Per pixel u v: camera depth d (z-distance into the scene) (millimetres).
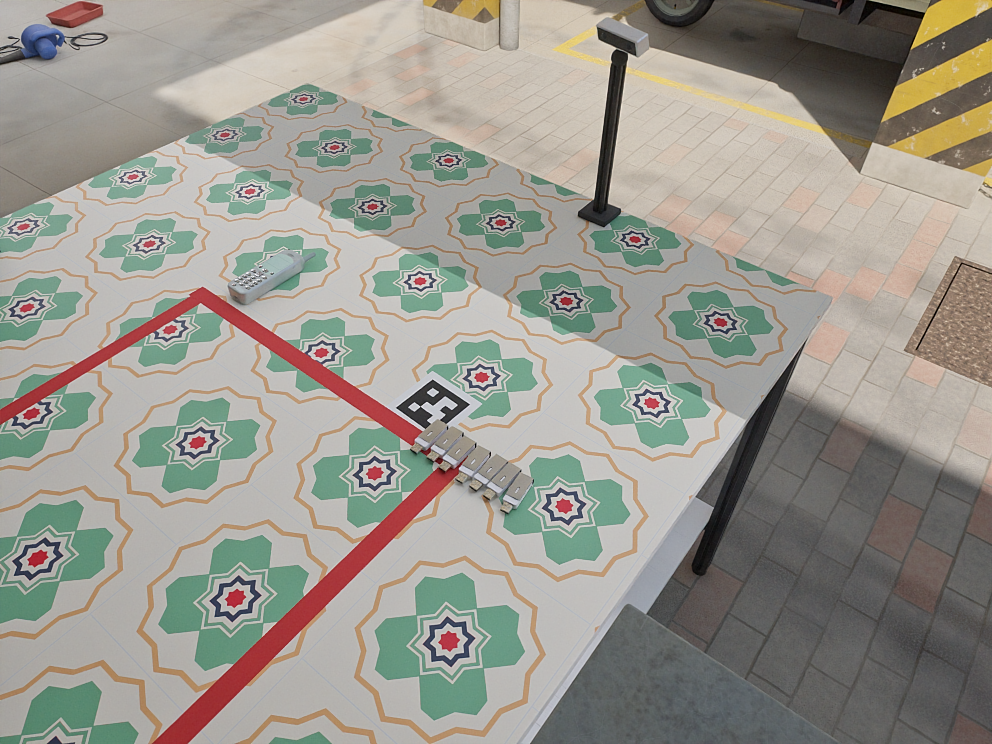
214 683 760
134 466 954
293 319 1161
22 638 791
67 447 975
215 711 740
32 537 878
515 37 4065
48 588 832
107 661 775
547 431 1006
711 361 1107
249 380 1066
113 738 721
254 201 1398
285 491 930
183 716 737
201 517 901
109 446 977
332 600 827
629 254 1294
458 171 1485
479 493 932
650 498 930
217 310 1173
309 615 814
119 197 1401
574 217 1374
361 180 1456
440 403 1039
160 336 1129
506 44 4083
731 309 1193
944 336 2474
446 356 1107
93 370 1076
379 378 1072
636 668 436
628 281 1241
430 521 902
